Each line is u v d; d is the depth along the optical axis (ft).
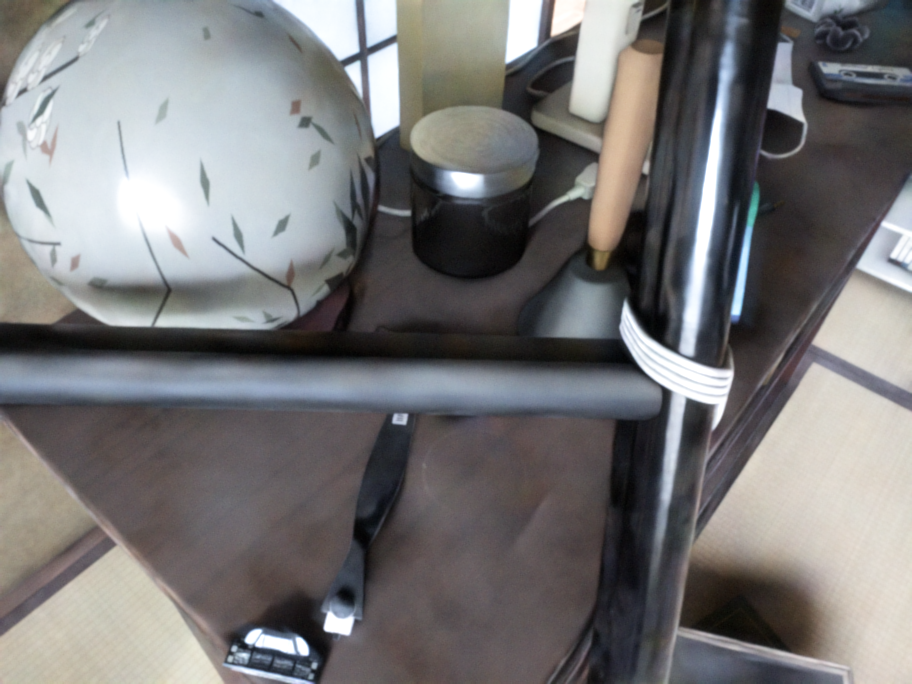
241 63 1.027
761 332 1.570
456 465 1.320
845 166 2.024
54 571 4.415
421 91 1.850
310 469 1.307
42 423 1.362
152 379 0.837
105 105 0.978
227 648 1.090
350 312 1.584
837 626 4.294
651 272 0.890
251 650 1.076
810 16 2.689
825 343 5.889
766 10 0.689
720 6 0.696
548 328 1.466
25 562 4.311
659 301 0.824
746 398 1.448
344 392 0.840
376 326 1.556
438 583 1.165
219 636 1.100
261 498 1.264
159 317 1.124
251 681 1.064
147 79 0.981
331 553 1.196
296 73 1.083
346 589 1.125
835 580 4.492
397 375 0.842
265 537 1.213
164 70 0.986
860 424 5.329
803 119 2.122
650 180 0.872
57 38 1.021
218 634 1.102
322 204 1.120
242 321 1.173
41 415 1.375
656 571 0.915
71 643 4.129
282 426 1.370
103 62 0.984
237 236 1.052
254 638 1.080
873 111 2.238
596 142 2.003
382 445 1.331
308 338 0.934
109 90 0.978
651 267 0.888
